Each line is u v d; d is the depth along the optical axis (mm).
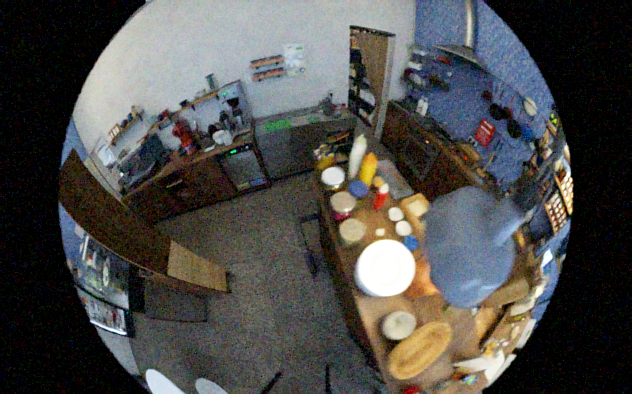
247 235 1860
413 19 946
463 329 352
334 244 837
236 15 750
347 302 876
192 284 876
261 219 1995
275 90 1715
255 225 1944
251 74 1446
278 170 2213
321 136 1939
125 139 1089
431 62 1261
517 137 523
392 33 1233
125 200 1285
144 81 755
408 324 437
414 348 356
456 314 428
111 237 291
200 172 1642
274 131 1702
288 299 1394
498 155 882
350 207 678
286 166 2171
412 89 1738
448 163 1322
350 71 3110
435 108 1636
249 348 1023
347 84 1870
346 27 1168
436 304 500
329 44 1354
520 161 572
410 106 2047
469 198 226
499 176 927
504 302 257
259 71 1449
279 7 820
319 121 1760
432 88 1512
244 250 1738
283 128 1722
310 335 1151
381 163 1090
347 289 767
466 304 159
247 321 1224
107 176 1184
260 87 1621
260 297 1402
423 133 1567
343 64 1613
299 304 1360
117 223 362
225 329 1131
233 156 1682
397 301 557
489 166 1056
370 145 2837
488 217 172
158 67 760
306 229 1883
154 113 1184
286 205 2109
